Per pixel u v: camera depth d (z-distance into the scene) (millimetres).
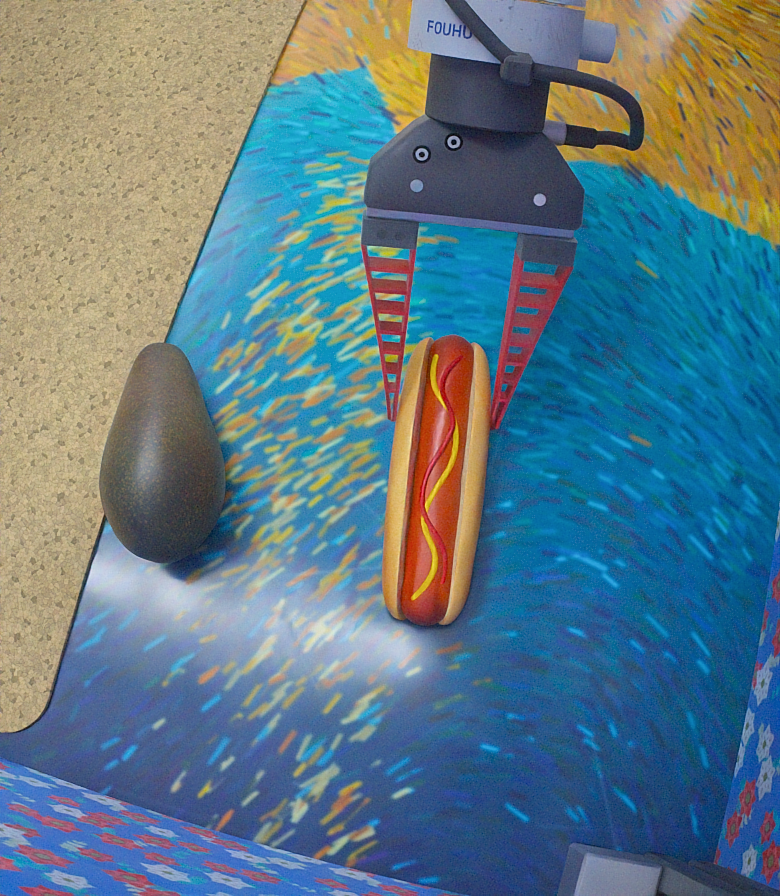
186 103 527
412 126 376
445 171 379
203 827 419
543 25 326
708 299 495
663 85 537
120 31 545
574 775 426
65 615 443
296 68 538
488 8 322
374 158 386
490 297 494
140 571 454
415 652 443
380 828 420
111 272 495
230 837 413
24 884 233
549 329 489
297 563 455
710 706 435
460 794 424
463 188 383
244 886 319
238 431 473
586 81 330
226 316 491
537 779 426
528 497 464
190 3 551
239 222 507
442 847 417
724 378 482
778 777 371
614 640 444
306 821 421
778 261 503
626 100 339
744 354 486
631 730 432
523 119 357
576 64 353
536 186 382
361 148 521
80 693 436
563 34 333
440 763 428
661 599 450
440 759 429
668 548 457
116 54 539
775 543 456
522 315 432
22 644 439
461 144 373
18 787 369
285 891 329
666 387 480
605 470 468
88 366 479
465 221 399
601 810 421
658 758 428
